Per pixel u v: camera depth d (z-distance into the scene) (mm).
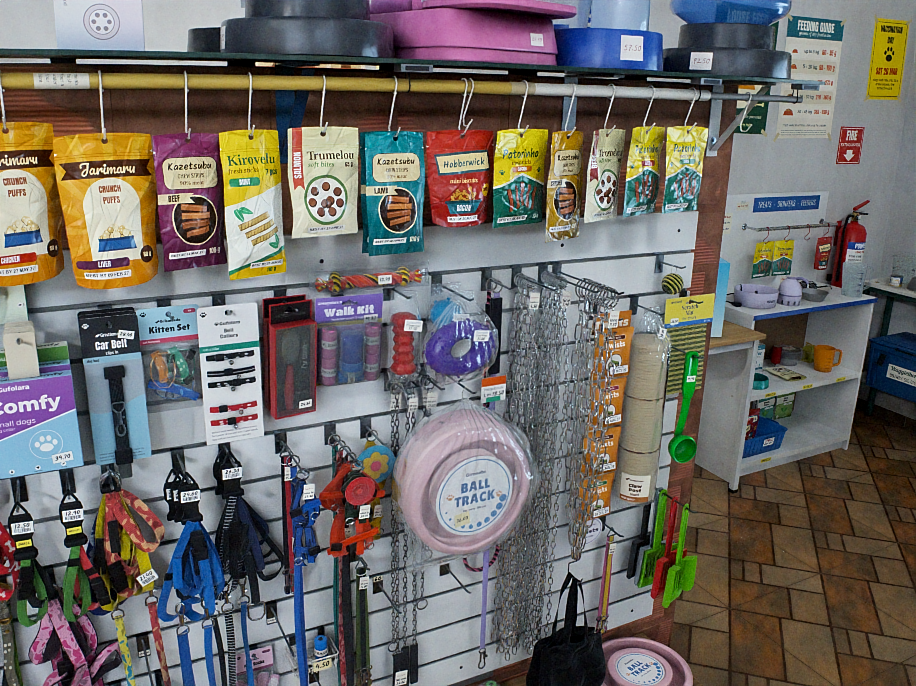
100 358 1352
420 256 1666
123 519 1460
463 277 1727
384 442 1750
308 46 1259
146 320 1394
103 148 1188
